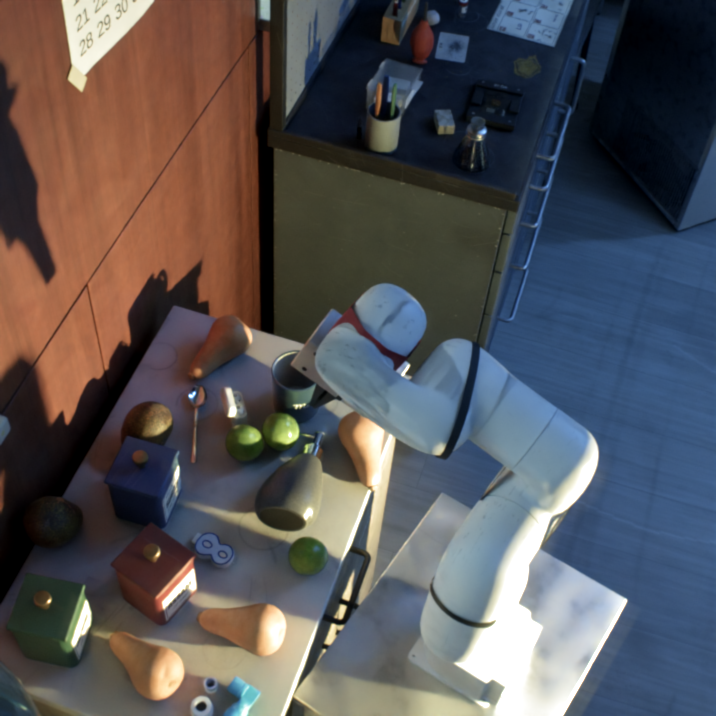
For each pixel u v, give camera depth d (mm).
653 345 2859
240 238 2173
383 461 1777
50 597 1331
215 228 1998
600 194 3223
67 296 1457
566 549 2461
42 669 1399
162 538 1418
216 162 1894
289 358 1650
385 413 1057
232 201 2050
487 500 1116
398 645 1499
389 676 1469
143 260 1692
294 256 2273
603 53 3683
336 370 1064
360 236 2161
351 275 2258
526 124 2085
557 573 1581
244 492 1587
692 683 2263
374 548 2109
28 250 1308
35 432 1479
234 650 1431
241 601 1477
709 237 3132
